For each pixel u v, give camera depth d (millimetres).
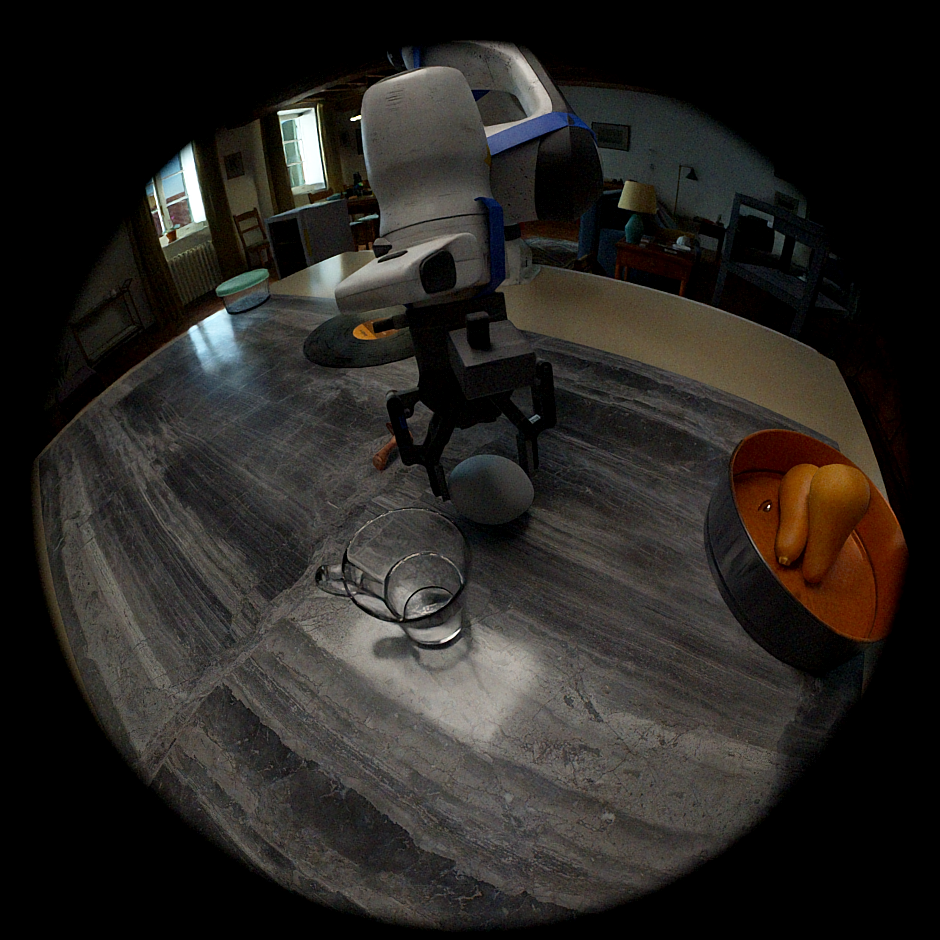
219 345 714
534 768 213
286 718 237
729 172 3213
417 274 182
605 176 4226
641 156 3736
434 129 164
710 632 267
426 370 275
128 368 2639
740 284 3378
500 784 207
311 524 364
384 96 152
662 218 2390
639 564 318
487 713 242
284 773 207
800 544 279
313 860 163
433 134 166
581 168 219
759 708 216
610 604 294
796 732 192
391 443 414
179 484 414
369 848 174
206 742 214
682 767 199
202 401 550
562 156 213
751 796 169
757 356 592
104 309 2528
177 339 807
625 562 320
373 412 485
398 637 284
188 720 224
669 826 170
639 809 184
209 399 552
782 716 206
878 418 1119
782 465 361
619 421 454
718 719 218
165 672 250
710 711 224
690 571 308
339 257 1159
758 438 331
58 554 332
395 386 526
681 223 3317
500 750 224
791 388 519
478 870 165
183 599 303
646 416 460
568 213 260
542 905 142
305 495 391
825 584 275
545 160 218
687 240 1828
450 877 161
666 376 527
